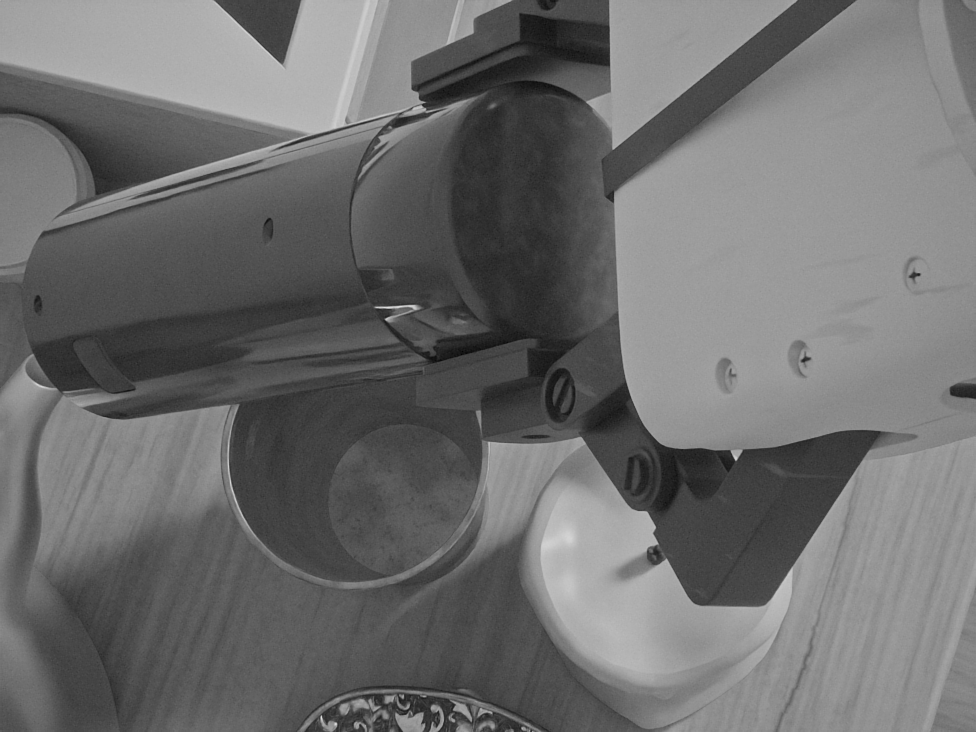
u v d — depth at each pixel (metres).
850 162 0.395
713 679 0.781
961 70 0.361
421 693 0.777
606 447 0.471
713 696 0.791
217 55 0.705
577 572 0.741
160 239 0.554
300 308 0.519
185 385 0.567
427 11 0.784
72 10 0.711
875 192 0.391
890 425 0.416
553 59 0.493
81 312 0.577
